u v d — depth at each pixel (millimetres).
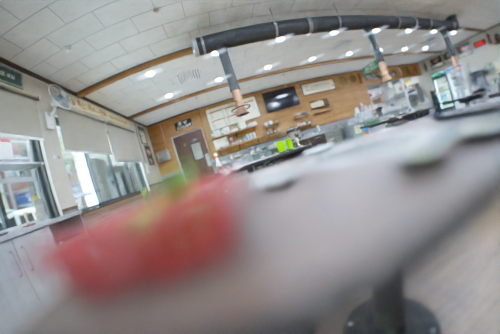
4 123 1167
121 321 93
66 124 2144
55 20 1190
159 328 84
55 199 1760
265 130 6177
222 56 2399
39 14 1029
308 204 217
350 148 609
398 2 2556
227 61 2406
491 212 106
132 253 120
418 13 2954
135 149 4380
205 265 135
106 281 121
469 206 99
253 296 95
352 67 6114
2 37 956
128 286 127
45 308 116
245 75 4588
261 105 6117
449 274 689
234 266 133
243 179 723
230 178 179
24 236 869
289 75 5488
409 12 2909
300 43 3653
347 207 170
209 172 6082
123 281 124
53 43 1415
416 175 177
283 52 3894
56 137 1945
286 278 103
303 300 84
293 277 102
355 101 6597
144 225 109
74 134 2287
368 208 151
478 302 486
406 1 2527
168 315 94
